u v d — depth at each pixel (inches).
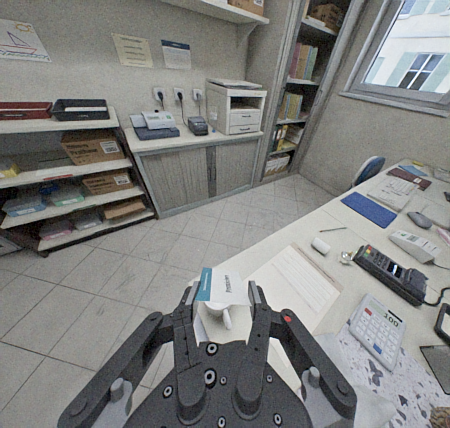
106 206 52.49
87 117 33.65
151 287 42.38
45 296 38.43
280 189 84.15
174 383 2.96
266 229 62.07
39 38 32.43
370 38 57.01
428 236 27.40
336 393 2.89
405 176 42.98
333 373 3.21
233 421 2.50
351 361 14.02
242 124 54.45
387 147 61.00
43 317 35.50
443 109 50.34
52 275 42.00
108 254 47.86
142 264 46.70
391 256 23.31
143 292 41.30
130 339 3.73
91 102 40.50
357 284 19.52
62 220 50.66
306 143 86.62
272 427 2.46
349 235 25.58
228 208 68.77
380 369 13.83
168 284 43.38
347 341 15.06
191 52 47.21
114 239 51.82
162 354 33.13
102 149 40.07
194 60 48.78
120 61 40.39
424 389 13.19
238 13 39.11
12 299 37.32
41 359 30.84
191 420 2.47
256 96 50.79
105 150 40.56
